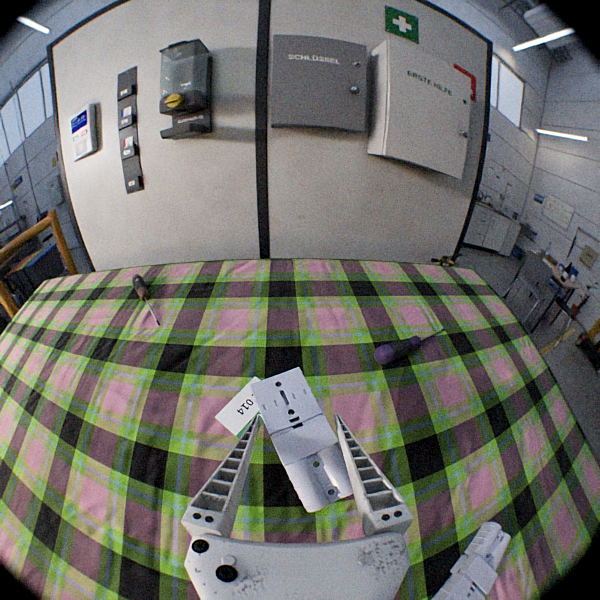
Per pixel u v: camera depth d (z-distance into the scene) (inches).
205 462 7.55
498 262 102.14
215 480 3.48
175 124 19.17
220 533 1.99
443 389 10.35
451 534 3.19
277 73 14.38
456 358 12.07
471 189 25.99
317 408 6.88
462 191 26.61
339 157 24.97
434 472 6.48
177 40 9.36
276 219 31.11
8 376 6.16
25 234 22.12
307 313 15.79
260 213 30.12
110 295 16.98
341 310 16.09
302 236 33.22
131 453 6.91
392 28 8.54
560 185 47.85
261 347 13.31
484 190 101.25
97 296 16.81
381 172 26.19
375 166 25.63
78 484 3.95
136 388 10.09
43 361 9.29
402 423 9.10
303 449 5.81
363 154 24.50
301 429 6.31
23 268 31.16
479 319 15.14
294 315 15.60
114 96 12.76
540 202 77.38
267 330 14.43
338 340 13.83
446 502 4.85
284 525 5.36
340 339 13.89
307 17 9.00
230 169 25.43
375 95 16.99
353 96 16.42
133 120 16.86
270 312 15.80
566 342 39.73
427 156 19.12
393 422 9.23
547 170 55.73
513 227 95.13
